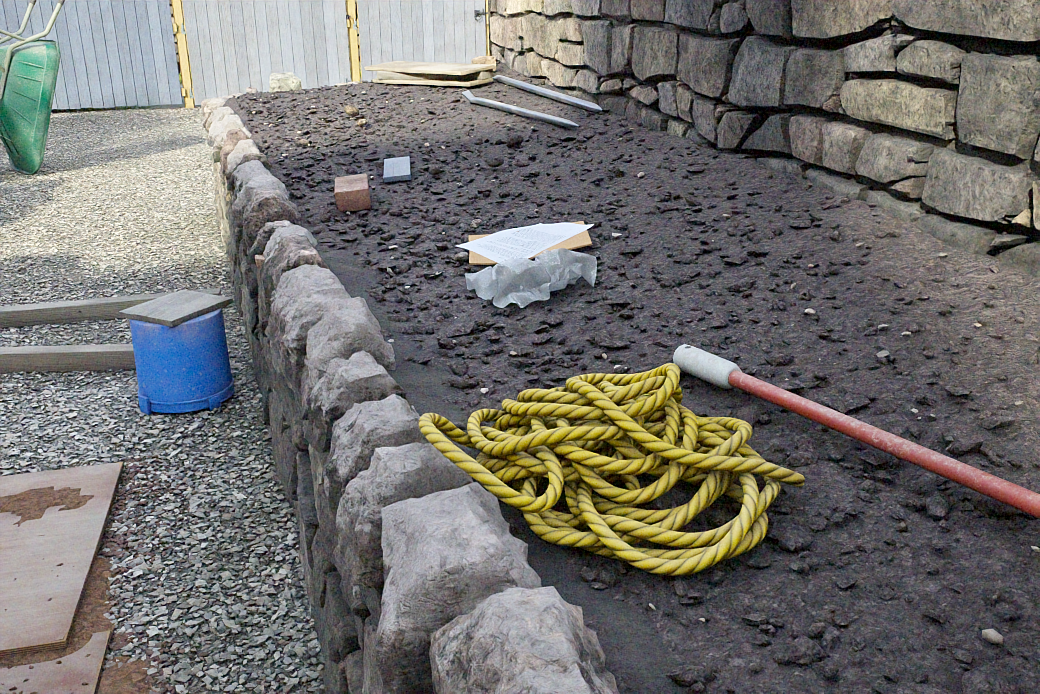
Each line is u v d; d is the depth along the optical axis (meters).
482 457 1.373
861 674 0.976
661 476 1.259
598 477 1.222
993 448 1.330
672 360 1.696
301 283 2.050
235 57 11.594
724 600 1.102
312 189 3.324
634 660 1.015
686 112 3.253
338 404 1.599
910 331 1.662
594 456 1.212
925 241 2.019
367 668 1.418
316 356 1.717
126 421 3.132
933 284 1.822
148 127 10.075
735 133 2.902
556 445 1.241
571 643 0.873
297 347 1.870
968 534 1.162
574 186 2.957
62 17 11.057
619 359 1.727
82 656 2.042
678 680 0.982
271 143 4.145
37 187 6.982
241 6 11.429
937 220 2.040
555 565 1.183
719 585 1.125
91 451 2.956
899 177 2.142
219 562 2.401
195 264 4.940
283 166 3.699
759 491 1.307
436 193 3.101
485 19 12.144
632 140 3.428
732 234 2.264
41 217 6.066
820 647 1.007
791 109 2.681
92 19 11.133
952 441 1.328
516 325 1.947
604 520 1.173
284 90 5.787
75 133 9.769
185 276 4.721
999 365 1.524
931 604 1.064
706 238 2.281
